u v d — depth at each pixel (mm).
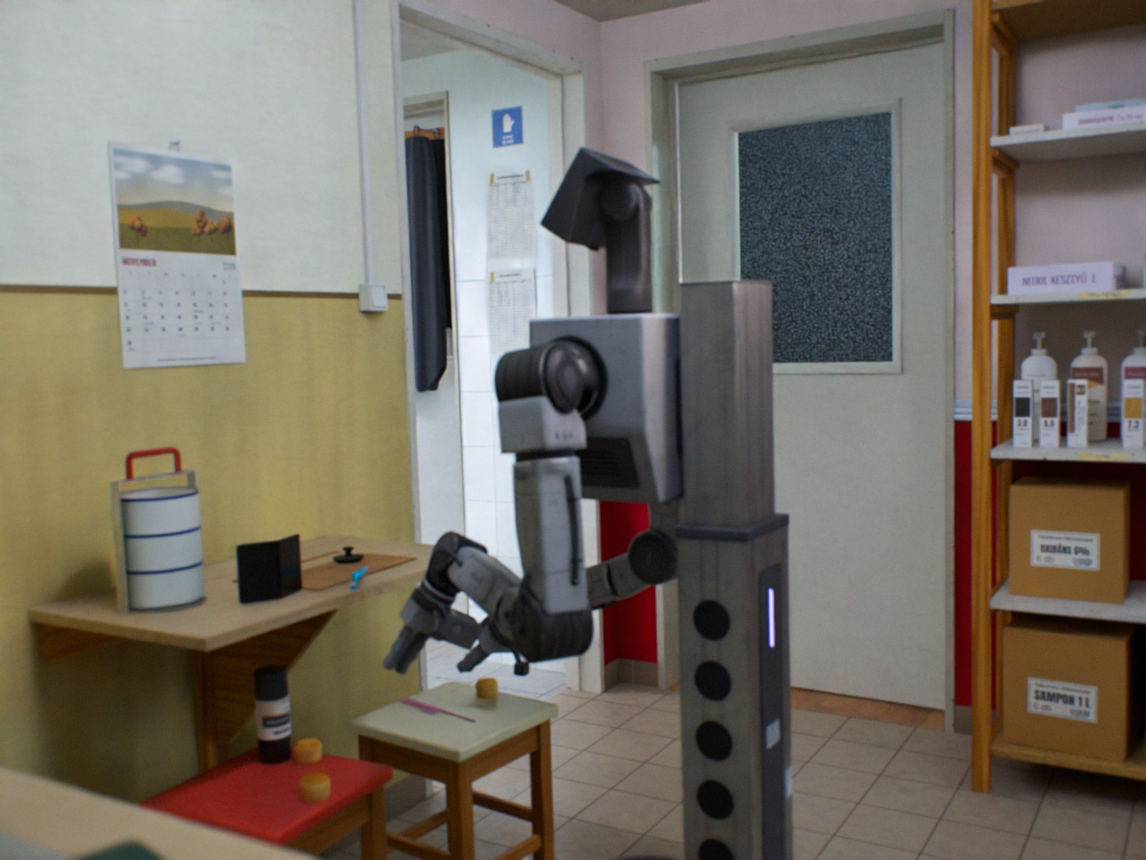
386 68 2712
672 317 1586
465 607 4112
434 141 4115
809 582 3608
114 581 2074
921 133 3289
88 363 2019
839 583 3553
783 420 3607
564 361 1476
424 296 4085
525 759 3132
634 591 1954
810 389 3548
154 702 2157
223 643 1723
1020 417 2772
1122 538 2675
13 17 1883
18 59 1892
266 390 2393
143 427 2123
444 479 4340
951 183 3099
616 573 1966
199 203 2223
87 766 2032
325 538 2520
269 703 1955
